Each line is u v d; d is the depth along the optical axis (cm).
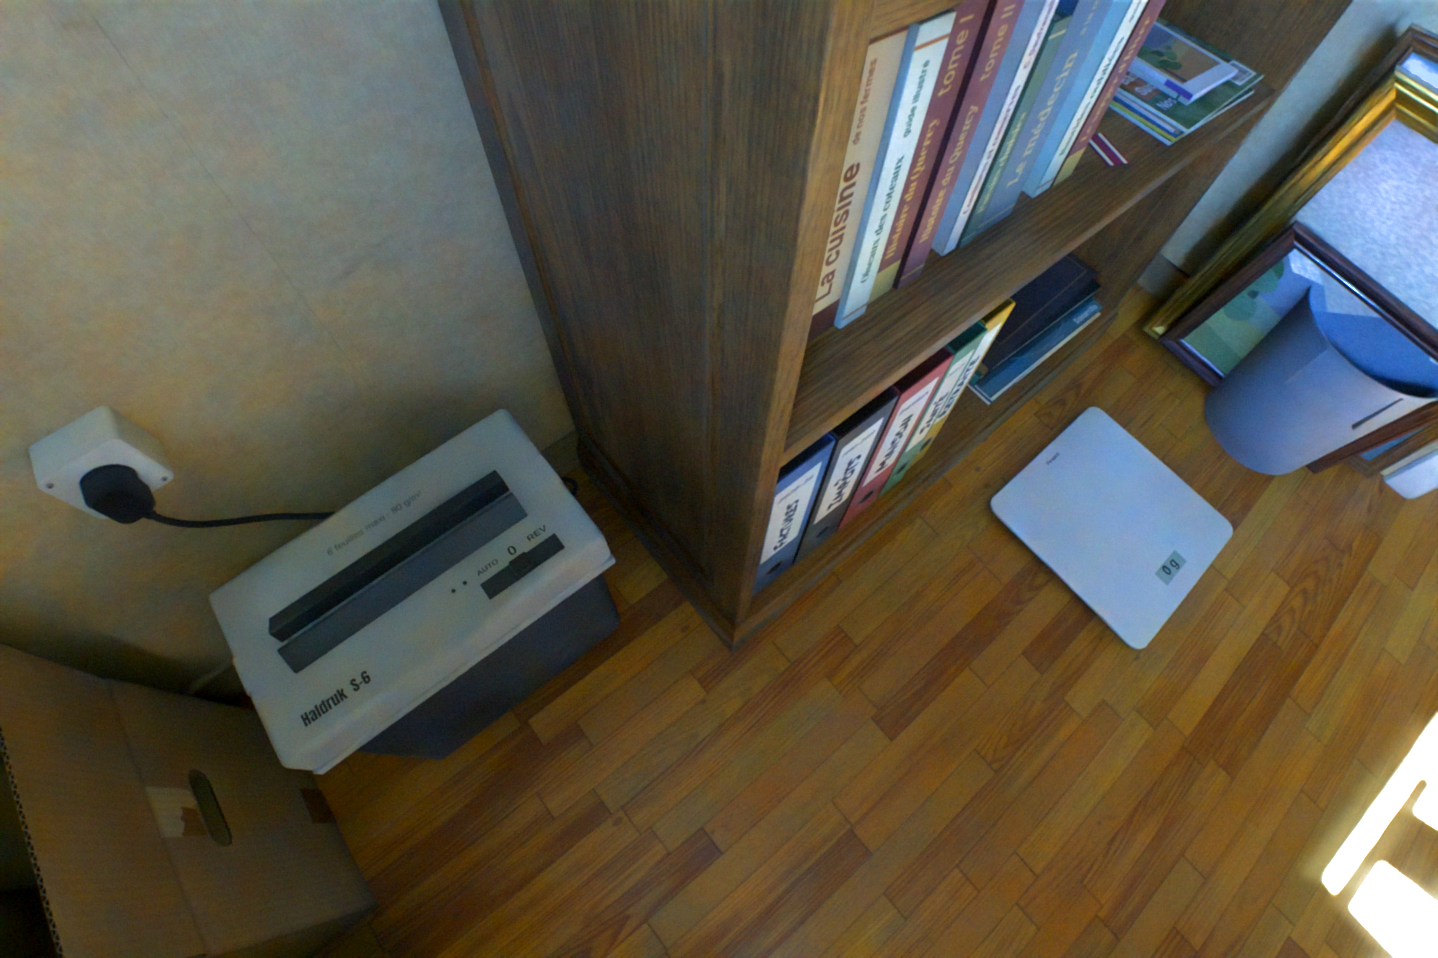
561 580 57.7
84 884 37.0
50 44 29.0
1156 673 85.3
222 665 73.9
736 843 74.4
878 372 46.5
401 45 41.0
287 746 48.4
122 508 44.2
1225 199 99.6
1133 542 91.9
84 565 51.8
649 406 52.6
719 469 47.5
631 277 39.6
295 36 36.4
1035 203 56.3
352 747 53.3
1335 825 76.1
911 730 81.2
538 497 59.5
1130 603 87.5
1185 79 62.5
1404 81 67.4
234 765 61.8
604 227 38.3
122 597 57.1
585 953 68.3
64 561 50.1
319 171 43.4
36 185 32.6
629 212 34.3
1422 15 68.5
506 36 33.5
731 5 19.3
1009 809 76.9
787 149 21.4
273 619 52.3
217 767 59.1
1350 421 84.1
